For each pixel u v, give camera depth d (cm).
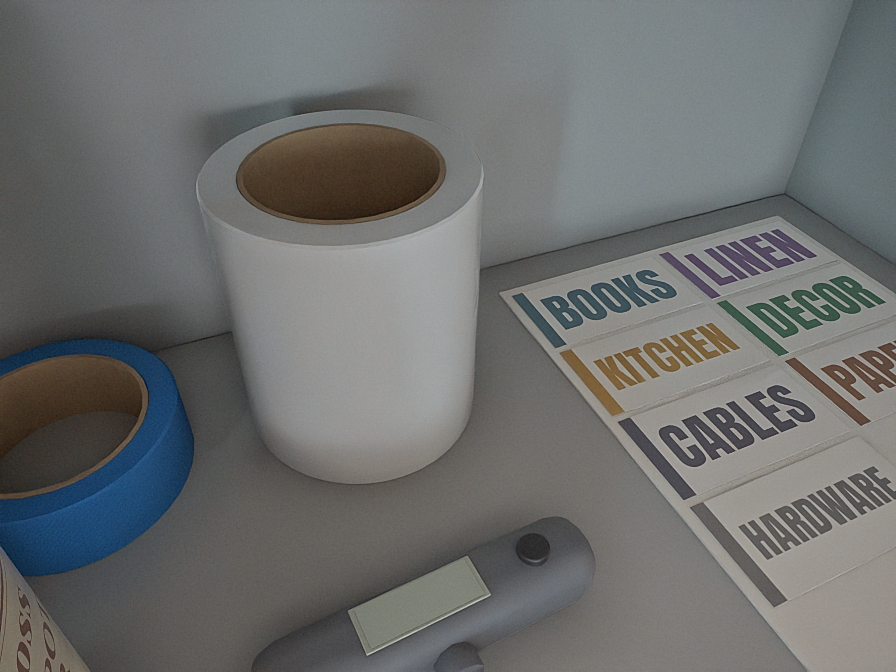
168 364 37.6
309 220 24.7
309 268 24.1
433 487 31.7
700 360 37.8
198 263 36.3
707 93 43.0
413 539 29.7
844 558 28.9
